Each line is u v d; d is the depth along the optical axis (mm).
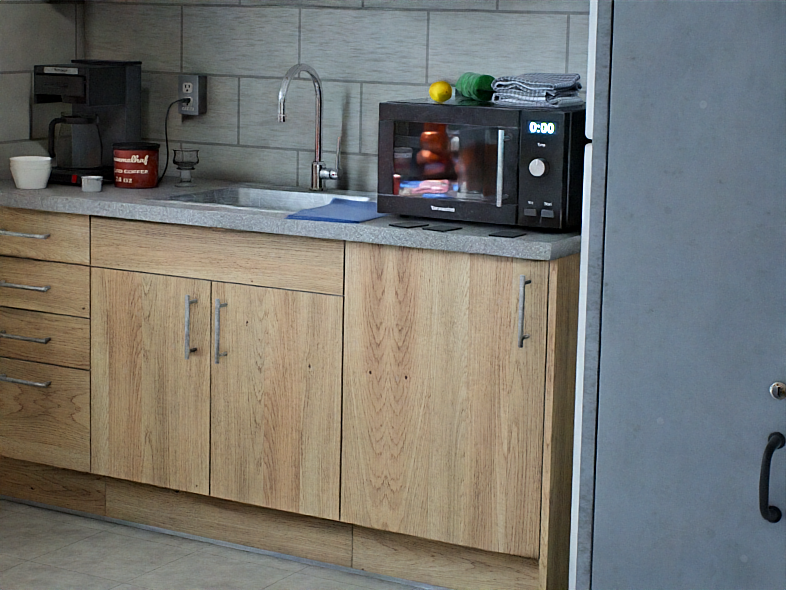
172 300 4592
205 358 4557
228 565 4514
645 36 2100
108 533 4764
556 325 4037
